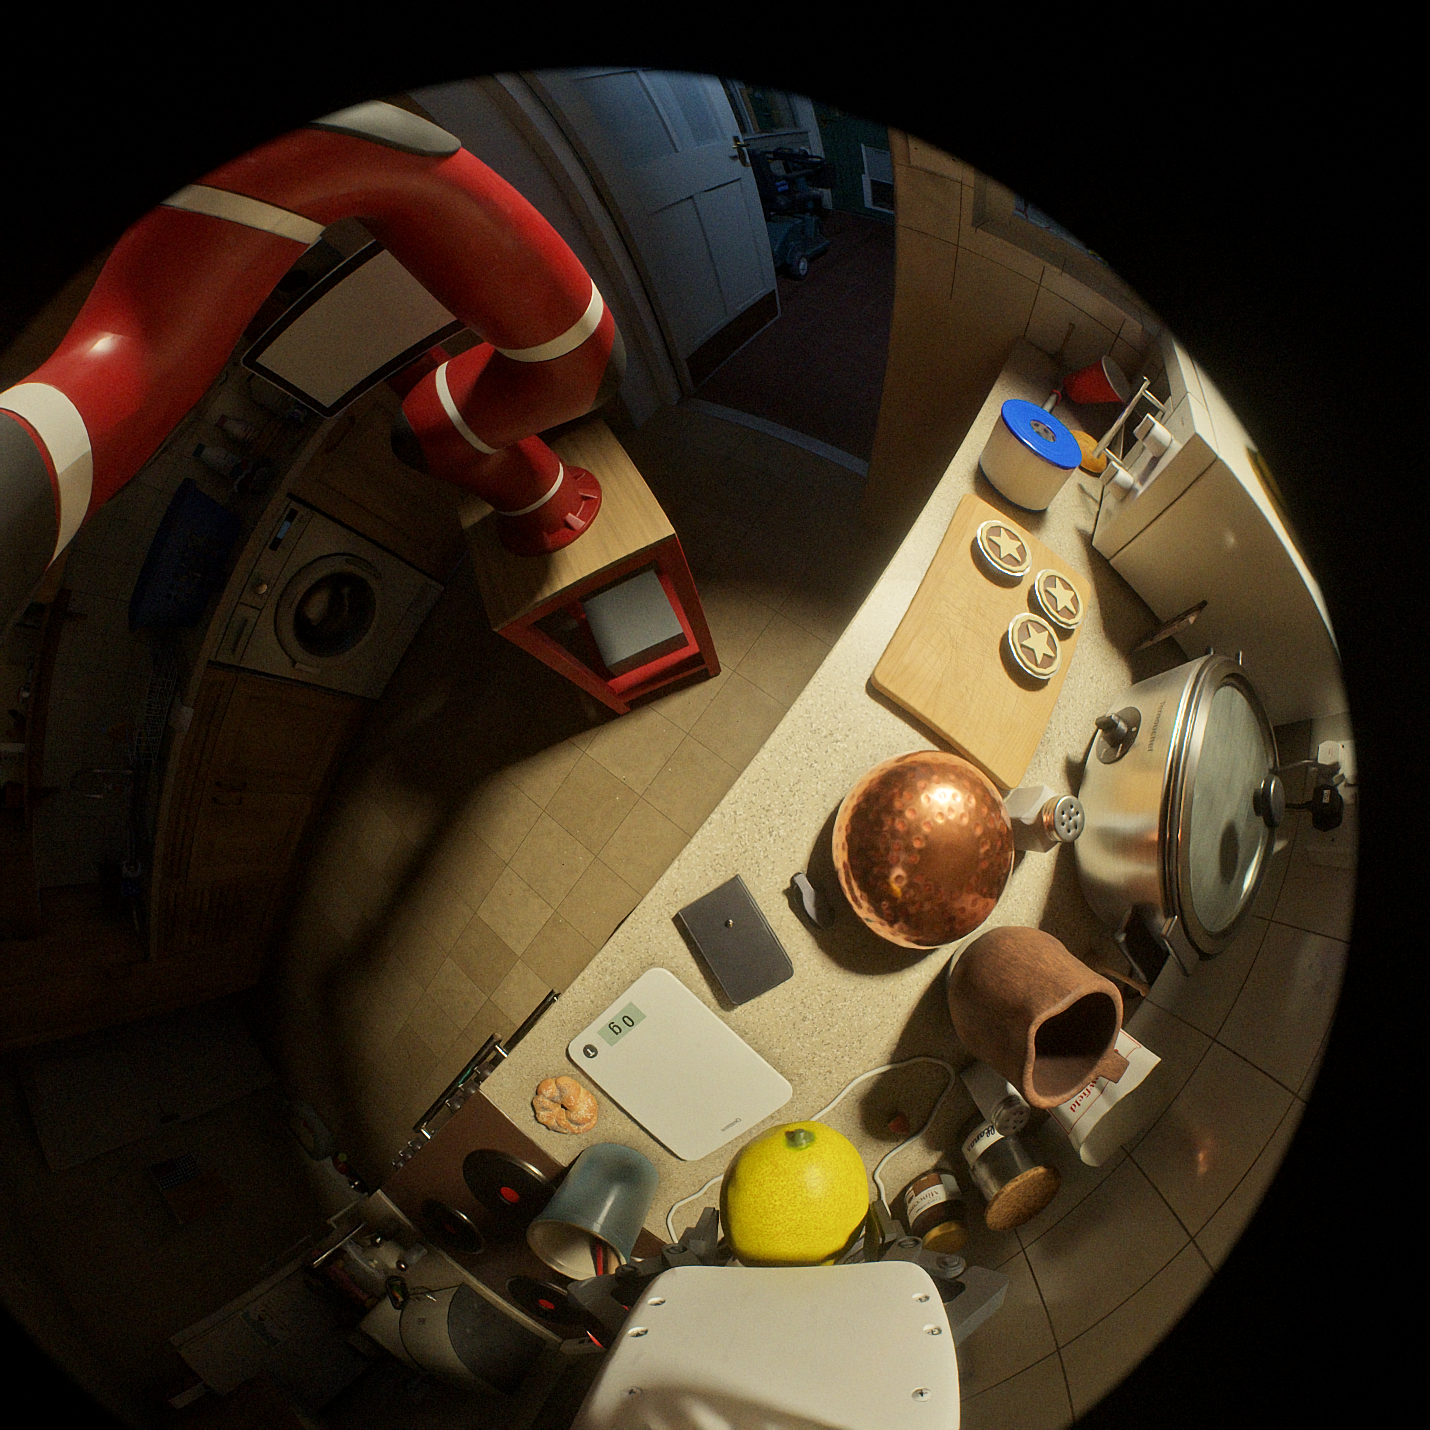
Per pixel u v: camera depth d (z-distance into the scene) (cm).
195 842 133.6
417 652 173.3
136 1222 87.8
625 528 61.0
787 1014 40.4
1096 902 24.2
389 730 179.7
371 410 83.9
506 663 156.4
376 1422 36.5
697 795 132.7
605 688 115.2
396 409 88.8
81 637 78.9
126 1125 126.4
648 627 111.1
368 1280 80.6
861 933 37.7
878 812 30.1
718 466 123.4
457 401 29.9
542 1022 50.9
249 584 98.6
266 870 177.9
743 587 124.2
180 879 134.3
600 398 31.9
